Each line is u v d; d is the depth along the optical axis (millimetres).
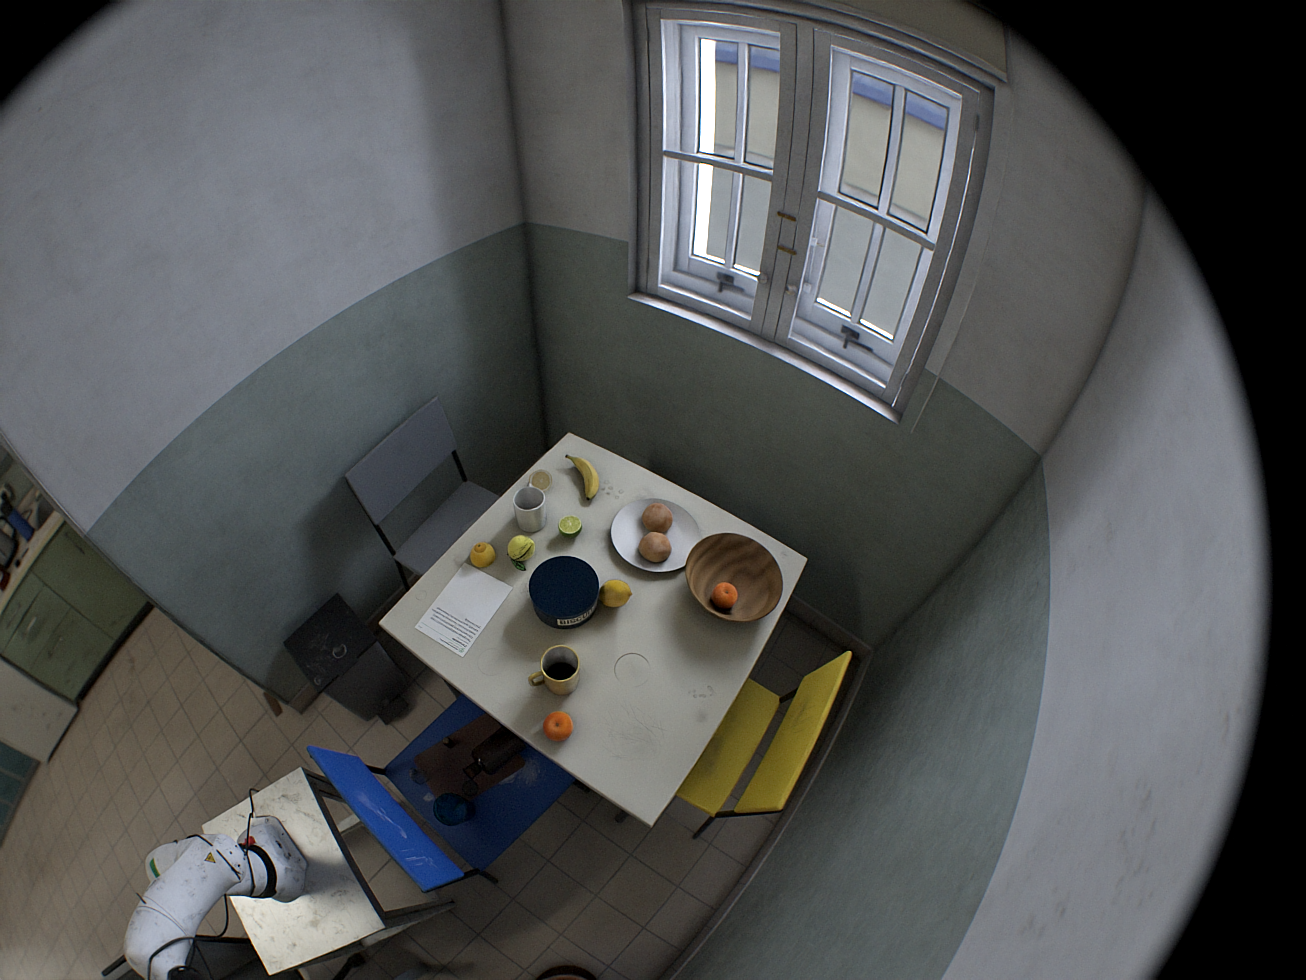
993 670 671
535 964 1325
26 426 525
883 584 1460
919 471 1085
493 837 1180
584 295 1484
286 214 785
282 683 1680
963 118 311
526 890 1474
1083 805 241
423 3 495
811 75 490
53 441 608
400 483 1527
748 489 1654
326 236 911
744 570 1185
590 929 1384
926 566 1264
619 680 1085
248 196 676
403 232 1072
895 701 1166
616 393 1756
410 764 1293
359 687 1631
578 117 914
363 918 876
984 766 538
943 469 1014
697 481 1811
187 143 457
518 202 1282
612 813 1599
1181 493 160
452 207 1125
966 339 723
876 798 907
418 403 1533
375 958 1334
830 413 1197
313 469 1336
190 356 824
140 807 1598
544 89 868
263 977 921
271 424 1130
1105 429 401
